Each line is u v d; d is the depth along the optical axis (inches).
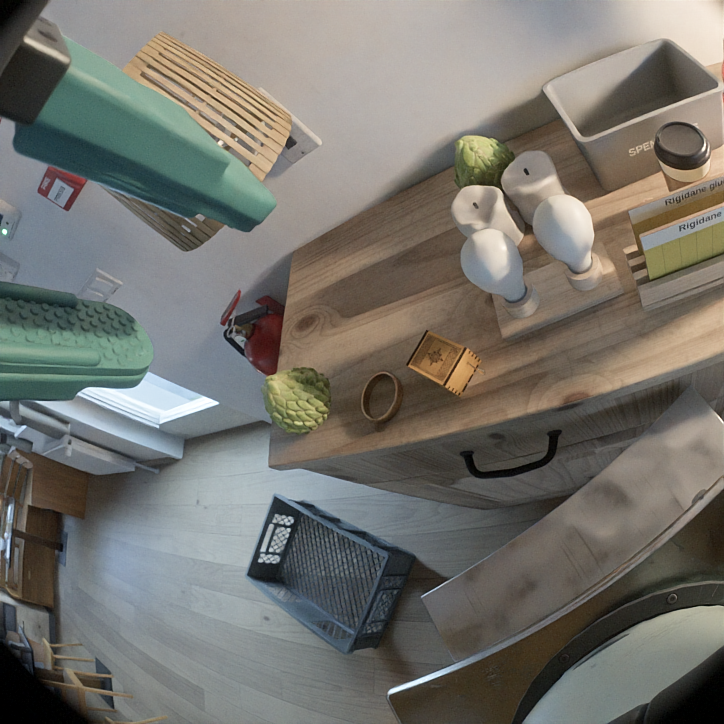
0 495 142.86
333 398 24.19
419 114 23.26
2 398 2.93
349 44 19.24
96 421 81.48
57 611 126.07
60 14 14.06
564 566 15.21
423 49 19.45
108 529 112.32
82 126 2.00
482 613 16.26
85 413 79.71
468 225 19.48
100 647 91.66
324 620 52.77
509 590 16.12
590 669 4.81
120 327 4.63
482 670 7.51
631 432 21.81
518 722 5.44
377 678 45.80
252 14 17.20
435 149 25.50
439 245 24.16
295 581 61.85
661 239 12.26
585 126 20.40
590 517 15.55
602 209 18.41
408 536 54.48
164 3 15.62
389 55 19.85
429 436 19.45
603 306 16.68
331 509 64.24
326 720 45.53
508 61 19.65
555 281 18.14
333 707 46.35
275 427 26.20
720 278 13.12
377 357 23.47
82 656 98.04
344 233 30.38
